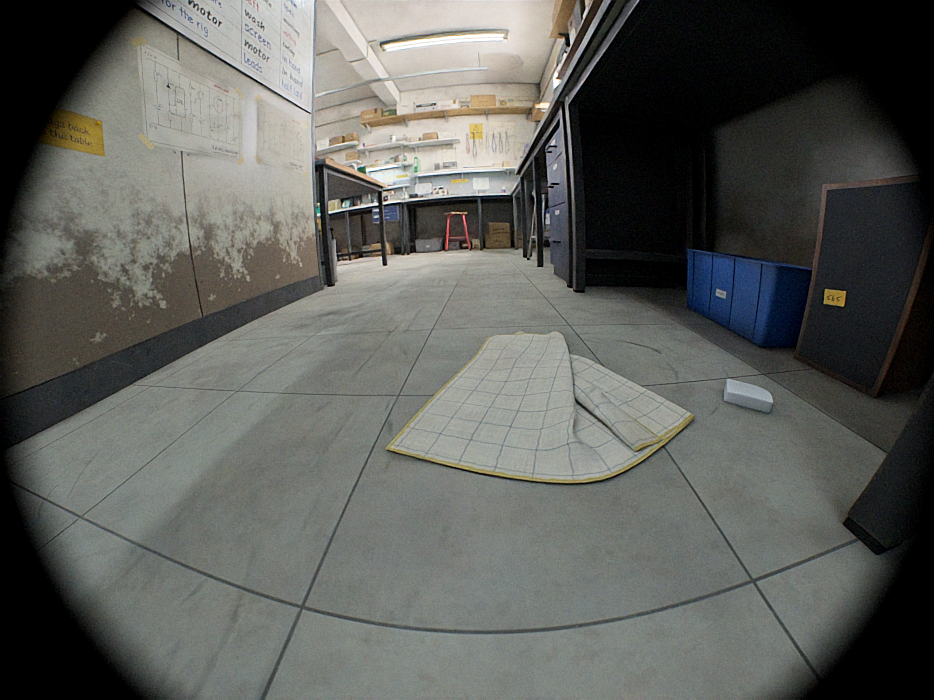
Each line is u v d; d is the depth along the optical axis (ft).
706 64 1.567
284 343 2.420
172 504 0.710
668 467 0.894
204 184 2.308
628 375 1.578
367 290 4.727
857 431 0.779
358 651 0.425
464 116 13.245
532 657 0.418
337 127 13.415
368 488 0.918
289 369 1.872
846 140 1.292
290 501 0.828
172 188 1.917
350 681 0.364
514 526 0.767
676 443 1.003
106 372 1.431
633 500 0.792
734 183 2.763
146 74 1.350
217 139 2.329
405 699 0.344
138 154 1.496
